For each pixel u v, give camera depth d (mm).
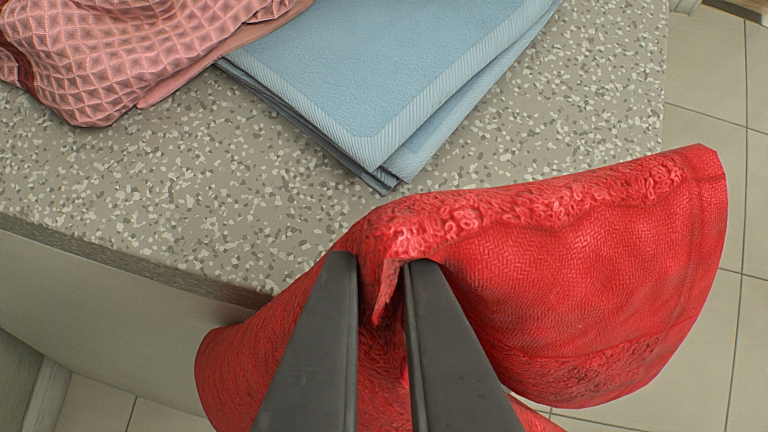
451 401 97
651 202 148
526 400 1202
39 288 483
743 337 1273
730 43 1562
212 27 328
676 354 1252
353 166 343
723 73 1523
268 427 91
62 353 891
